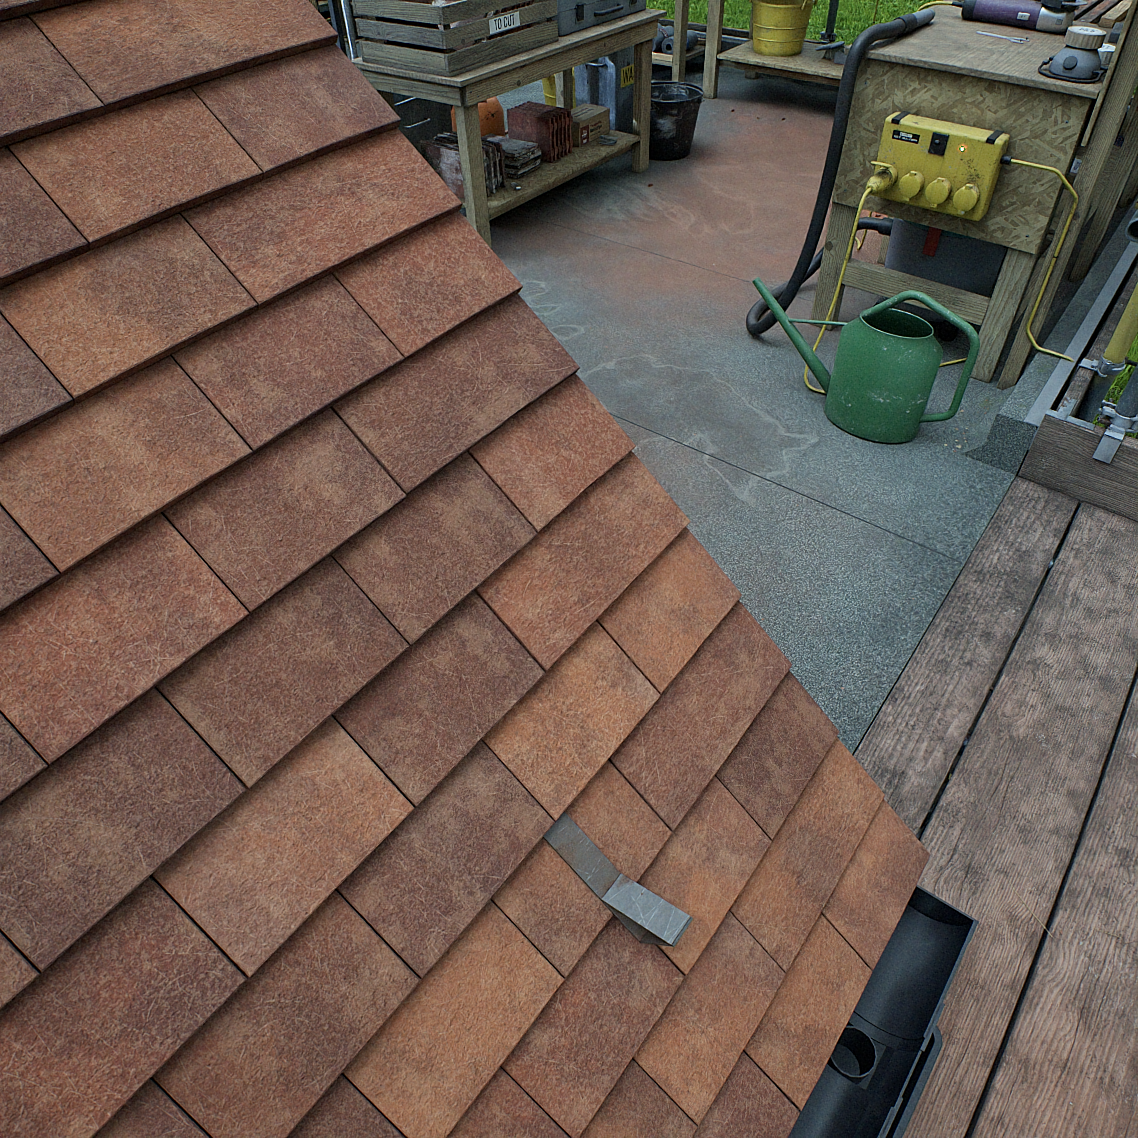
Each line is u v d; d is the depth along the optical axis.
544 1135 0.636
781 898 0.821
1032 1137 1.059
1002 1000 1.185
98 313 0.598
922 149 1.986
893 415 2.071
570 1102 0.653
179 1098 0.519
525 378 0.792
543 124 3.128
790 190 3.367
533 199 3.369
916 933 1.060
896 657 1.646
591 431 0.825
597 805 0.736
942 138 1.939
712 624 0.848
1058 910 1.276
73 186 0.608
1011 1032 1.156
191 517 0.608
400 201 0.761
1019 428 1.960
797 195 3.328
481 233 2.917
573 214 3.247
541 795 0.703
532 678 0.721
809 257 2.292
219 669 0.594
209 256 0.655
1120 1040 1.137
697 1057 0.726
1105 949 1.228
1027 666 1.618
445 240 0.785
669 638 0.816
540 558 0.761
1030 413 1.963
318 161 0.732
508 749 0.703
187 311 0.631
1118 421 1.834
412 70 2.599
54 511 0.555
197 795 0.562
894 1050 0.951
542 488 0.774
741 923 0.793
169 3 0.685
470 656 0.700
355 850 0.609
